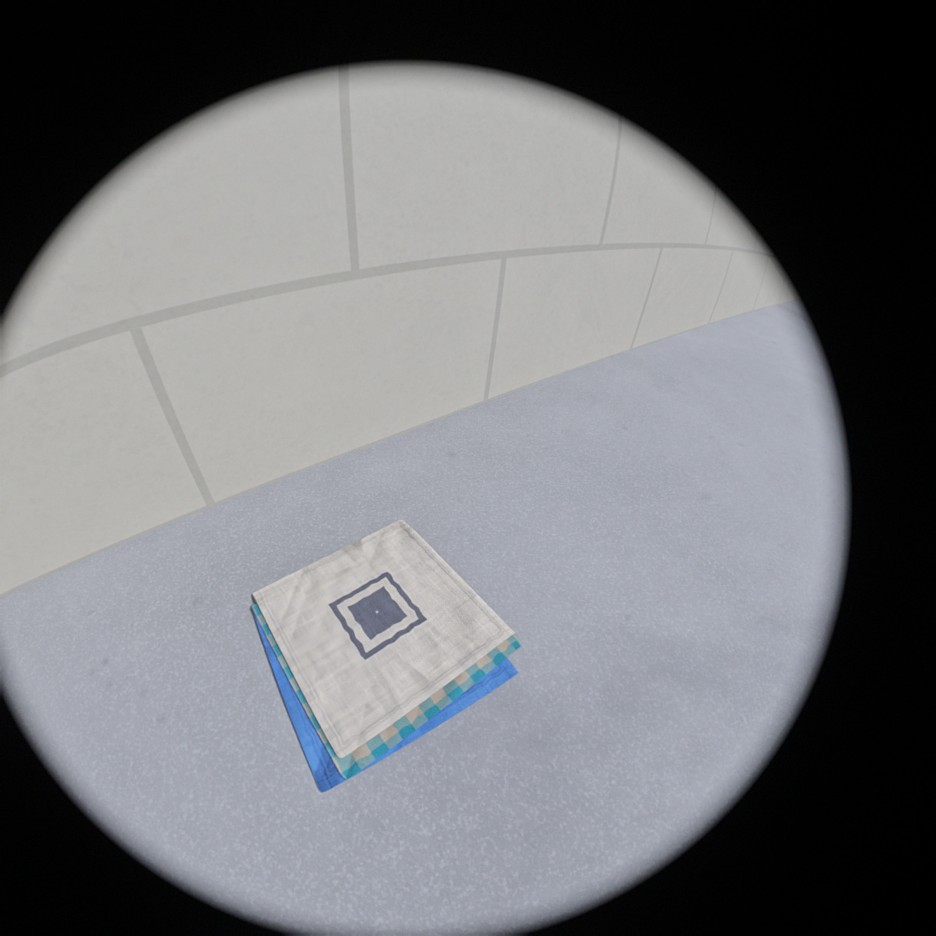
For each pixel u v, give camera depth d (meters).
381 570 0.350
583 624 0.313
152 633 0.308
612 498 0.424
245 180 0.265
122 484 0.347
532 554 0.368
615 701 0.266
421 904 0.183
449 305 0.443
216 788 0.227
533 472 0.459
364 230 0.340
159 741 0.246
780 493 0.429
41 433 0.281
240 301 0.318
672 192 0.537
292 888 0.188
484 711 0.265
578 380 0.639
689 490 0.433
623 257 0.566
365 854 0.203
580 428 0.529
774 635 0.293
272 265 0.315
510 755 0.243
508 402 0.582
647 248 0.586
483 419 0.547
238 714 0.263
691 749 0.236
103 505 0.347
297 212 0.300
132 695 0.269
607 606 0.325
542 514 0.407
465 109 0.312
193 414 0.351
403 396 0.485
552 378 0.643
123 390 0.304
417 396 0.498
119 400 0.306
